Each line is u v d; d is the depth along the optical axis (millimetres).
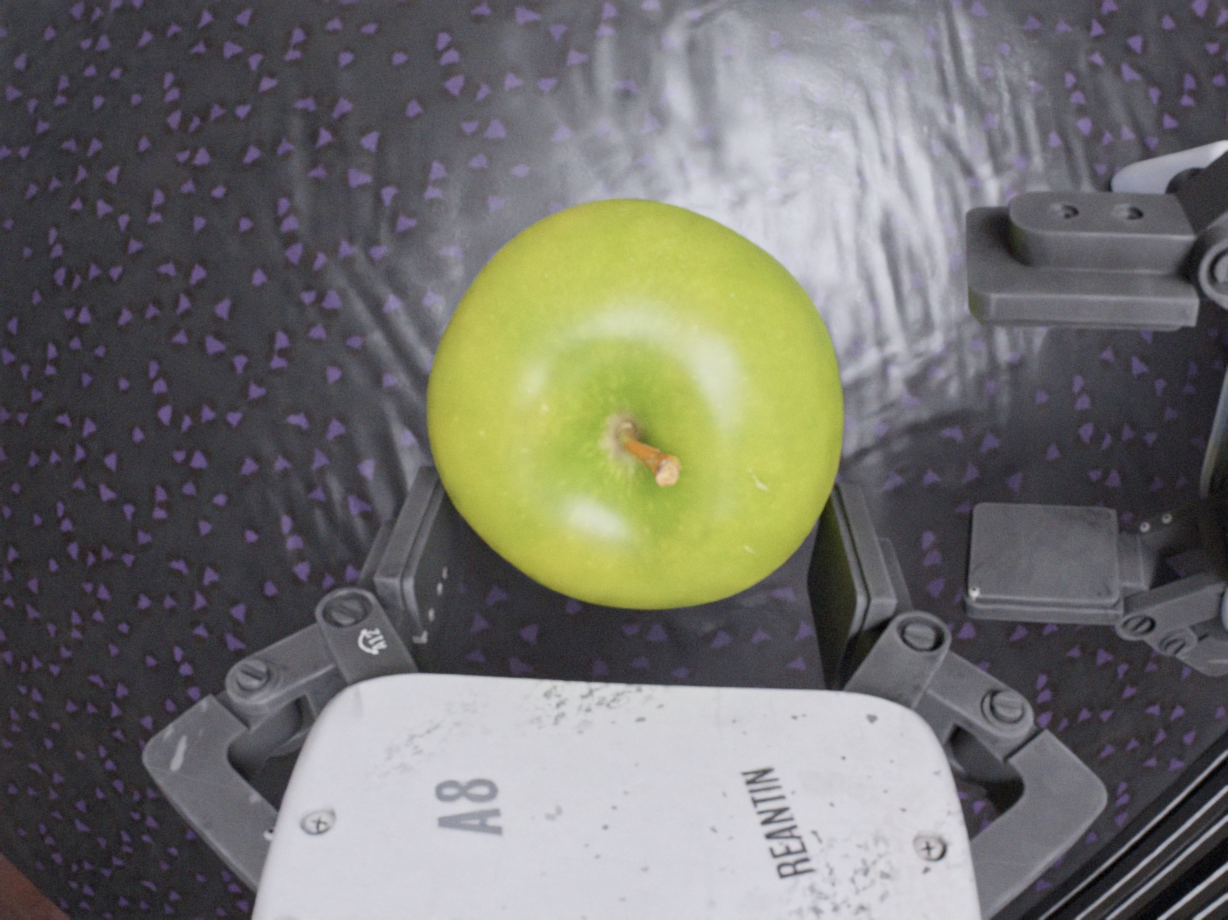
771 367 136
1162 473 441
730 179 431
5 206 450
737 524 141
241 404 462
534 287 138
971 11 407
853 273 435
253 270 450
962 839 94
